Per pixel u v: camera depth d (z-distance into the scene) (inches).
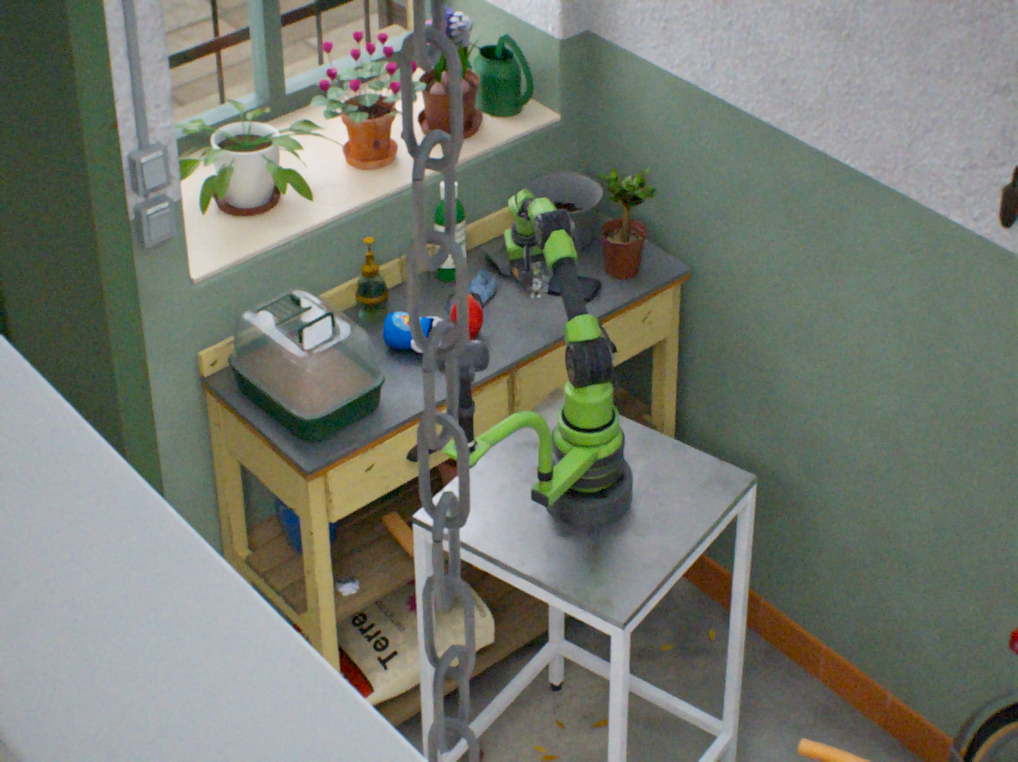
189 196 153.70
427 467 17.43
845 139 141.92
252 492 156.52
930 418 144.65
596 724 162.42
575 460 133.17
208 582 27.76
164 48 133.26
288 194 153.72
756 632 171.63
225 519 153.43
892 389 147.01
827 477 156.91
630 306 155.34
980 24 127.61
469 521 137.16
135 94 132.53
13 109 139.98
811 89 143.03
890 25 134.31
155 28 132.00
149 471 147.20
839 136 142.33
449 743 18.94
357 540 154.77
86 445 30.50
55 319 147.56
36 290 148.92
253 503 157.10
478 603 162.06
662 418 165.95
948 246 137.09
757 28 145.50
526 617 167.64
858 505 154.91
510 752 159.98
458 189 159.26
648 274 158.01
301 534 142.43
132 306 139.72
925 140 135.39
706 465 142.20
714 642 170.67
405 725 162.67
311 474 137.27
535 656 161.64
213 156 147.07
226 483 151.02
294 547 153.22
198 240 148.02
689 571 176.91
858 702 162.95
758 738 160.90
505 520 137.22
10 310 155.70
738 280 157.63
